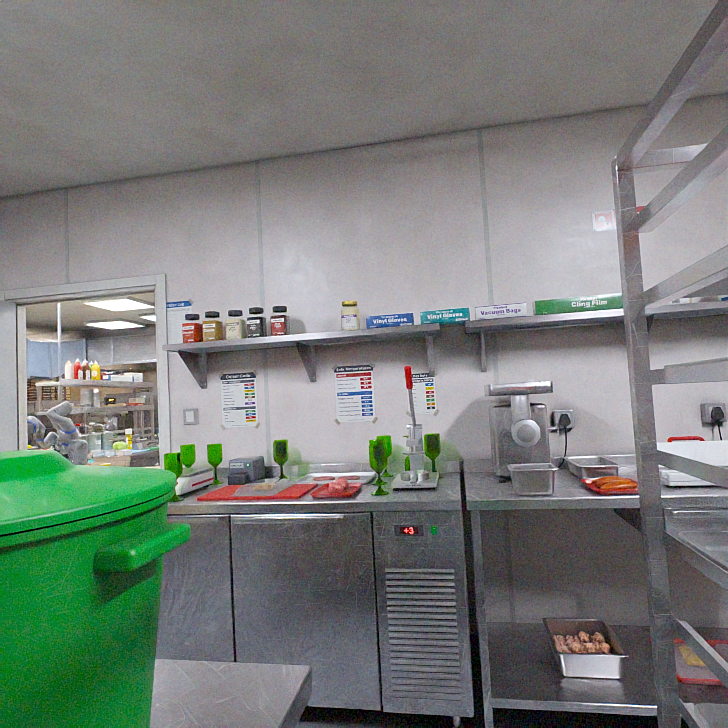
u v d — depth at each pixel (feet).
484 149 8.611
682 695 5.927
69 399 28.793
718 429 7.588
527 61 6.937
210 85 7.089
